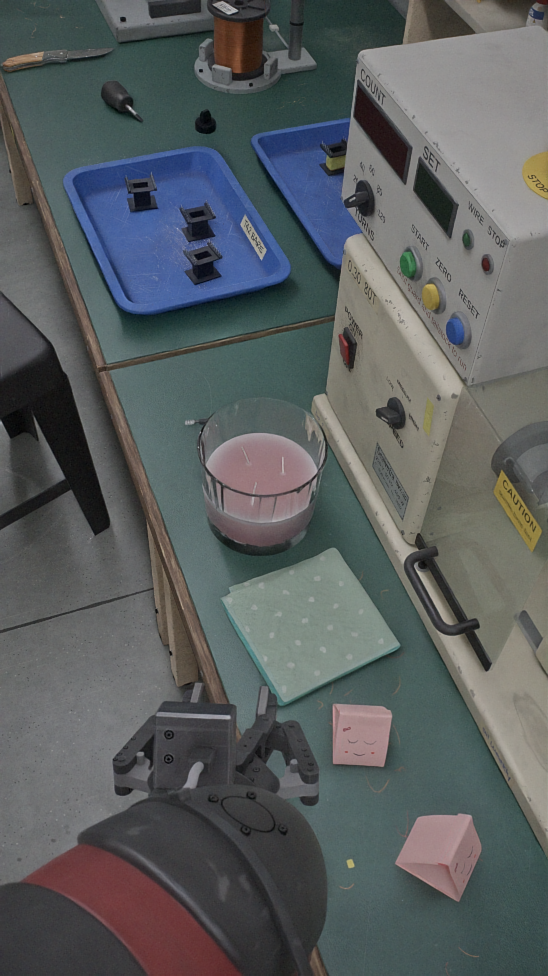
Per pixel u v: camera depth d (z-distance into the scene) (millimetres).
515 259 647
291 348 1135
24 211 2503
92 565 1814
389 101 751
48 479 1941
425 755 820
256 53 1490
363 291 859
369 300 851
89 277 1200
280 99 1491
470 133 709
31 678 1660
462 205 683
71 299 1192
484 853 770
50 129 1409
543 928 736
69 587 1781
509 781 797
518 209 651
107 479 1948
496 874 760
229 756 491
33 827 1499
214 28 1477
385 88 753
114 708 1632
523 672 844
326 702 847
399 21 1675
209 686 854
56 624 1730
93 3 1666
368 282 846
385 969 712
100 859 298
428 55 782
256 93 1500
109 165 1305
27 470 1953
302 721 835
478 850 752
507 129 715
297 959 302
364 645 876
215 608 903
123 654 1698
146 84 1502
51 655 1690
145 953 268
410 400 820
